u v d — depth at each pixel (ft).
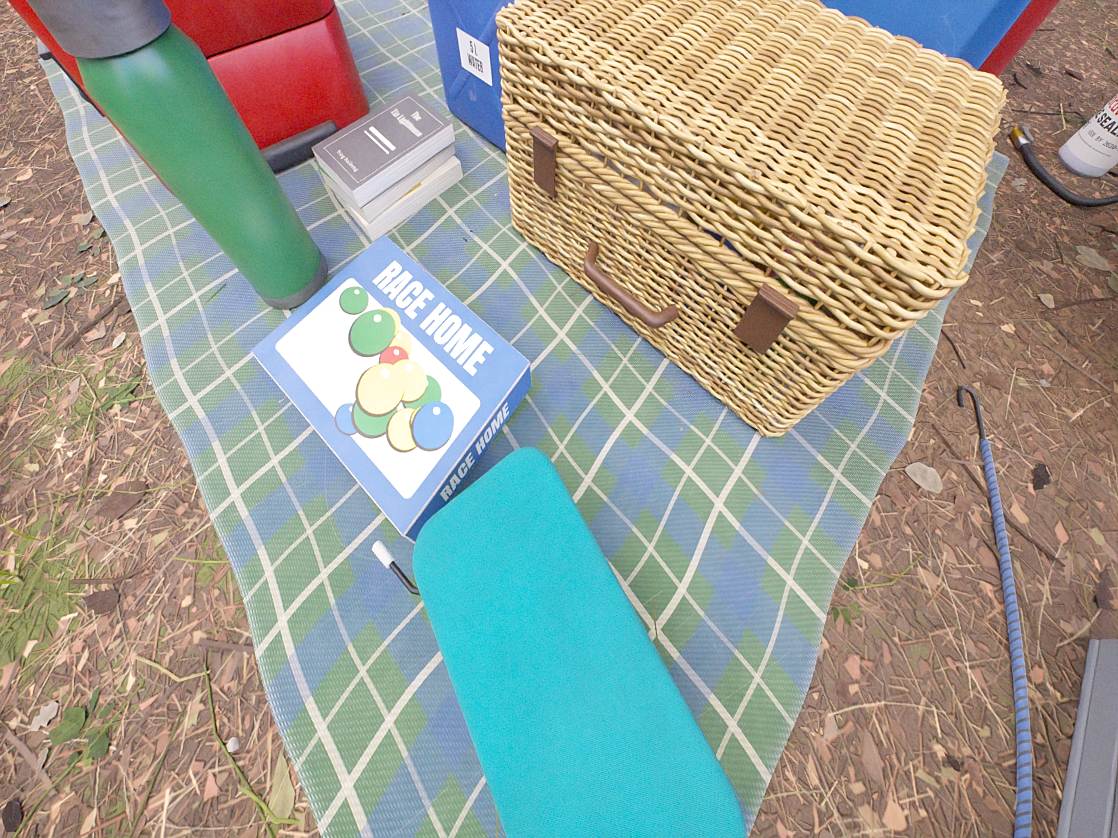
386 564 0.868
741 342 1.281
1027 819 0.920
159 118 0.954
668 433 1.337
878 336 0.870
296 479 1.218
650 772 0.633
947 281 0.743
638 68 1.050
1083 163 2.054
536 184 1.431
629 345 1.490
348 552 1.133
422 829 0.882
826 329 0.936
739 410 1.332
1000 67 2.393
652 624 1.083
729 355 1.224
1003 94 1.072
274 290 1.413
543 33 1.116
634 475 1.267
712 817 0.611
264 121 1.733
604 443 1.312
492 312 1.535
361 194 1.524
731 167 0.887
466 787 0.920
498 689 0.674
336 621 1.054
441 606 0.727
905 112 1.002
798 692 1.020
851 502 1.247
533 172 1.404
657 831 0.602
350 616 1.062
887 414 1.393
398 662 1.022
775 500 1.246
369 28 2.486
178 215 1.700
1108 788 0.900
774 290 0.969
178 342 1.413
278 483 1.208
